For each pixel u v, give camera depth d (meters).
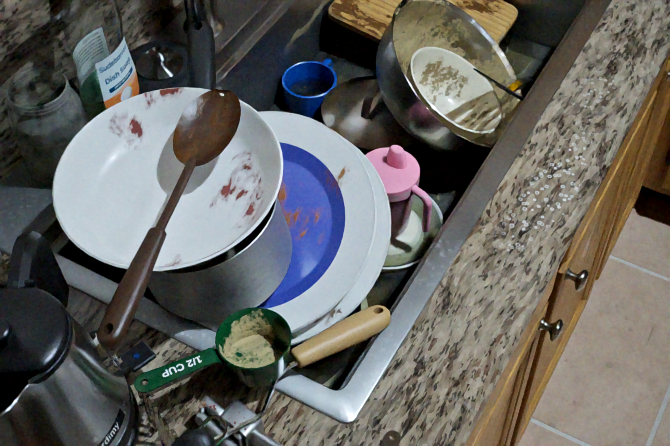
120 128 0.983
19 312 0.779
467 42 1.376
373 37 1.432
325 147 1.059
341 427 0.911
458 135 1.209
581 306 1.880
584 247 1.513
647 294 2.114
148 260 0.849
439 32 1.370
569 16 1.453
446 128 1.211
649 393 1.957
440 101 1.361
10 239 1.060
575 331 2.056
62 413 0.786
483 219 1.072
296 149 1.071
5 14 0.983
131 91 1.133
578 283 1.289
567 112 1.179
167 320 0.988
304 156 1.068
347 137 1.323
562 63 1.233
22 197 1.099
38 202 1.094
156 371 0.876
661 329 2.056
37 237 0.842
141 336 0.979
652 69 1.233
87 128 0.962
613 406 1.939
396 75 1.215
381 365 0.950
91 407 0.812
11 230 1.068
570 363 2.005
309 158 1.065
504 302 1.000
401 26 1.332
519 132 1.154
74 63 1.173
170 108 0.991
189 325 0.984
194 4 1.237
